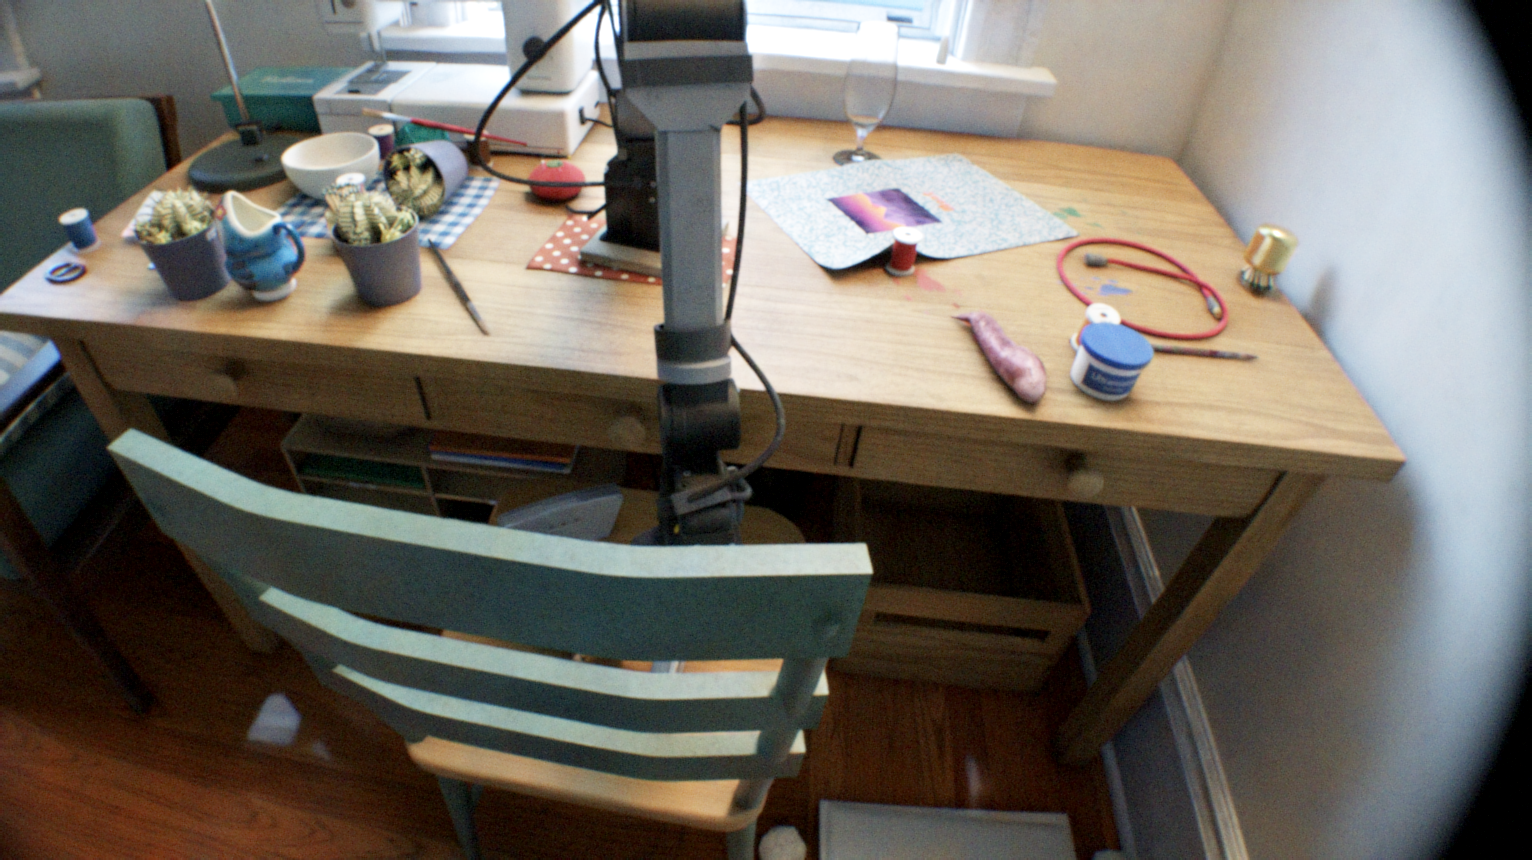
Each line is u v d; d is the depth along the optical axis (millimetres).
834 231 901
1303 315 844
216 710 1157
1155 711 1043
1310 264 836
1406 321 674
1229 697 900
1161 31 1056
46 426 1064
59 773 1043
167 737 1113
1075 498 773
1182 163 1166
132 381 835
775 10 1252
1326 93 811
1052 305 797
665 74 465
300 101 1065
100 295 758
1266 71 938
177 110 1338
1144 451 663
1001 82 1081
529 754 552
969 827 1046
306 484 1284
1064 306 797
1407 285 675
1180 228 958
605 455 1373
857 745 1170
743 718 446
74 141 1066
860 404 669
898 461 762
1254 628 872
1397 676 630
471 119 1010
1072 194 1018
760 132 1138
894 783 1125
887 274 832
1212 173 1072
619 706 435
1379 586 676
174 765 1080
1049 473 747
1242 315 802
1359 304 747
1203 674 967
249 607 483
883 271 837
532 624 355
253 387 813
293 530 337
